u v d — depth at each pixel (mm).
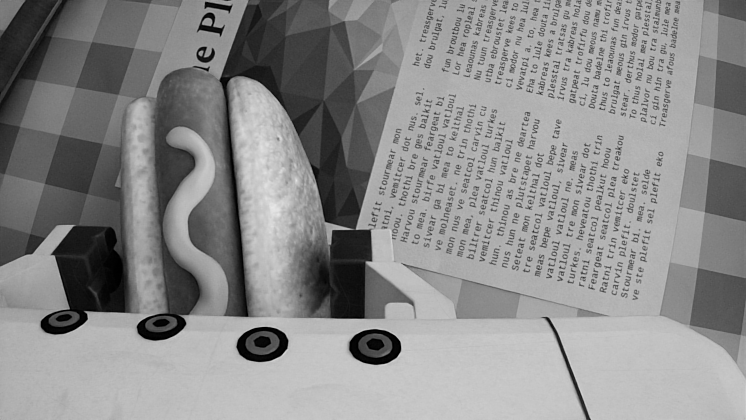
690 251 175
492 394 86
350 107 191
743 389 85
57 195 194
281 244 142
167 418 80
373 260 134
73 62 203
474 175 184
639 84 186
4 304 116
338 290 138
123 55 202
